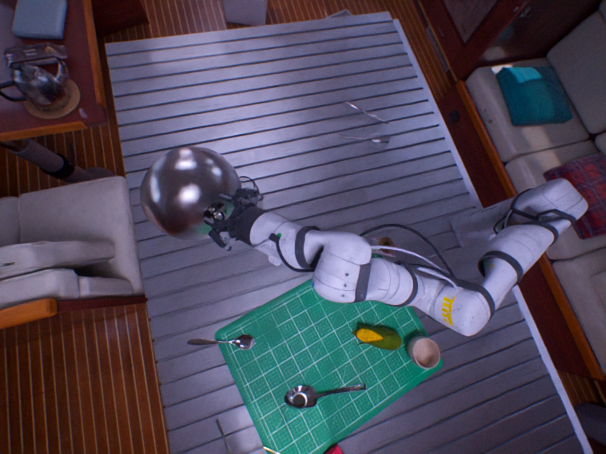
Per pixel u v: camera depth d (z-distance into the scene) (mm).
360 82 1029
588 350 1339
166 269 780
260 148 910
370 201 918
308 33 1057
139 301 1049
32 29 954
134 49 945
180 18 1949
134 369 1382
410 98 1039
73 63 978
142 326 1434
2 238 1058
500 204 753
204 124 907
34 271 730
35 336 1161
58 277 699
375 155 958
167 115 899
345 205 897
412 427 756
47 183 1555
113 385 1354
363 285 355
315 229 429
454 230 917
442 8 1956
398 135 990
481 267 586
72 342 1378
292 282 814
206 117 914
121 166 1632
